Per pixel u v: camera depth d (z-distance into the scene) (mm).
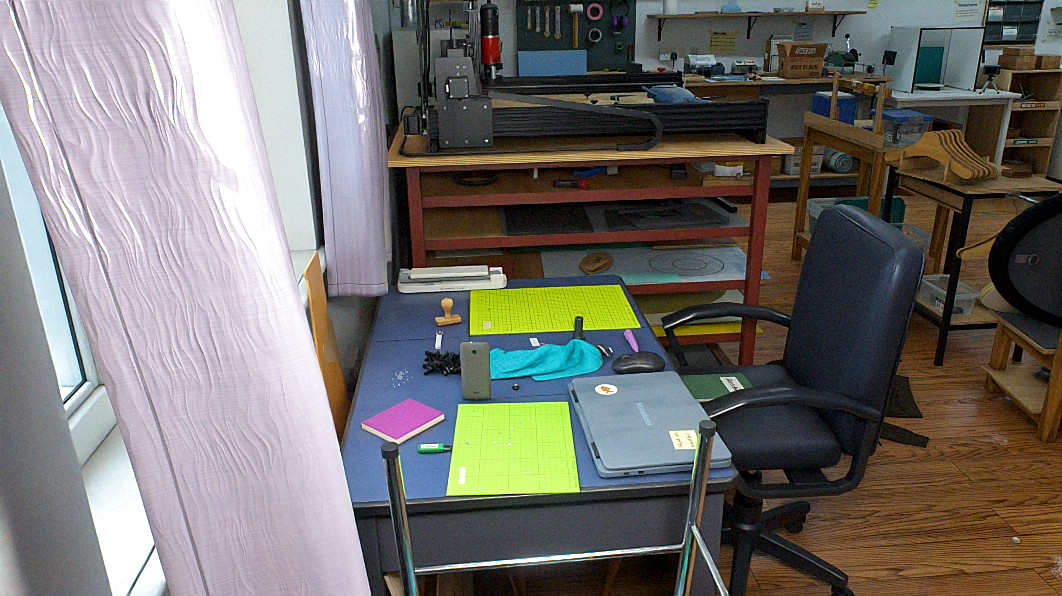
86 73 451
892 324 1675
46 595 666
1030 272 2602
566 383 1624
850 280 1799
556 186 2577
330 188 1814
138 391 506
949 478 2542
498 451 1379
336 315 2182
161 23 443
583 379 1591
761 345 3525
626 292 2116
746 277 2583
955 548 2223
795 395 1678
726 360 2892
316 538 559
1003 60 6053
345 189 1814
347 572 575
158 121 460
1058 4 6198
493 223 2687
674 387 1552
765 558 2197
